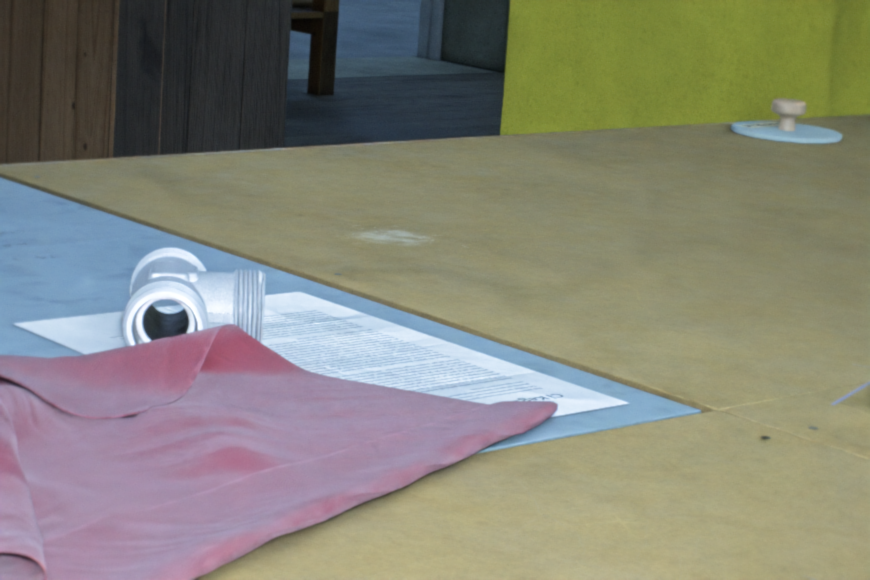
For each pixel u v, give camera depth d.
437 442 0.859
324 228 1.295
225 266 1.174
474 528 0.780
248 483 0.802
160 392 0.911
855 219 1.452
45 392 0.882
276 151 1.557
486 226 1.337
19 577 0.690
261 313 0.979
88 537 0.735
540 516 0.798
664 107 4.005
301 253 1.221
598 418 0.932
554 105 4.229
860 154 1.745
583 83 4.171
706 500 0.831
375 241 1.268
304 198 1.385
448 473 0.841
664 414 0.946
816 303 1.188
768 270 1.266
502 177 1.516
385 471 0.812
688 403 0.974
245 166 1.486
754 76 3.842
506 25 9.122
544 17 4.220
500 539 0.770
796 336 1.108
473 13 9.257
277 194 1.393
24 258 1.158
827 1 3.725
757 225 1.405
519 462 0.862
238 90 5.843
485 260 1.237
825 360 1.062
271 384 0.940
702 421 0.939
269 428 0.864
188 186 1.398
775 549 0.780
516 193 1.458
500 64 9.160
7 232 1.220
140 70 5.500
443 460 0.838
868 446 0.919
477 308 1.119
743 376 1.020
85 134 5.581
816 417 0.958
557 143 1.687
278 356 0.964
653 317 1.127
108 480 0.799
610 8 4.098
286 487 0.802
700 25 3.913
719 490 0.844
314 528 0.767
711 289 1.204
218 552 0.715
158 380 0.920
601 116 4.144
